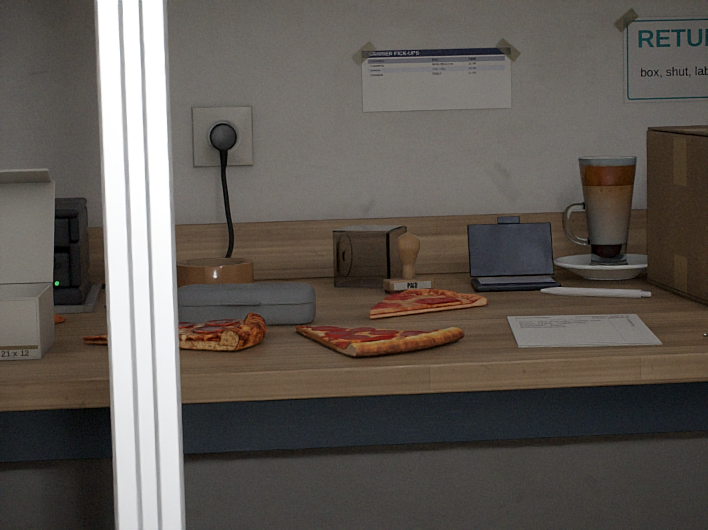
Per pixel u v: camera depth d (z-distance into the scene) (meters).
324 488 2.533
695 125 2.318
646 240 2.519
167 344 0.511
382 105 2.482
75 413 1.780
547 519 2.570
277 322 2.040
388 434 1.812
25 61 2.430
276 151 2.476
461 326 2.003
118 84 0.502
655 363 1.785
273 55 2.461
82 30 2.433
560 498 2.568
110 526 2.510
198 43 2.450
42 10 2.425
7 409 1.728
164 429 0.514
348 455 2.532
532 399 1.823
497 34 2.488
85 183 2.456
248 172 2.475
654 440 2.572
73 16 2.430
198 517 2.521
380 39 2.473
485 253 2.370
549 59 2.499
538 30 2.493
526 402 1.823
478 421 1.820
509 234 2.379
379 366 1.760
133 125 0.508
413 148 2.494
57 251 2.217
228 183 2.474
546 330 1.943
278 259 2.472
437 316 2.085
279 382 1.750
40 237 1.982
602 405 1.831
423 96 2.486
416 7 2.473
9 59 2.428
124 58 0.506
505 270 2.362
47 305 1.913
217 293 2.041
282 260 2.473
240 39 2.455
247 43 2.456
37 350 1.849
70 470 2.496
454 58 2.484
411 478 2.544
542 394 1.823
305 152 2.480
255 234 2.465
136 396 0.513
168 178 0.506
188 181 2.469
